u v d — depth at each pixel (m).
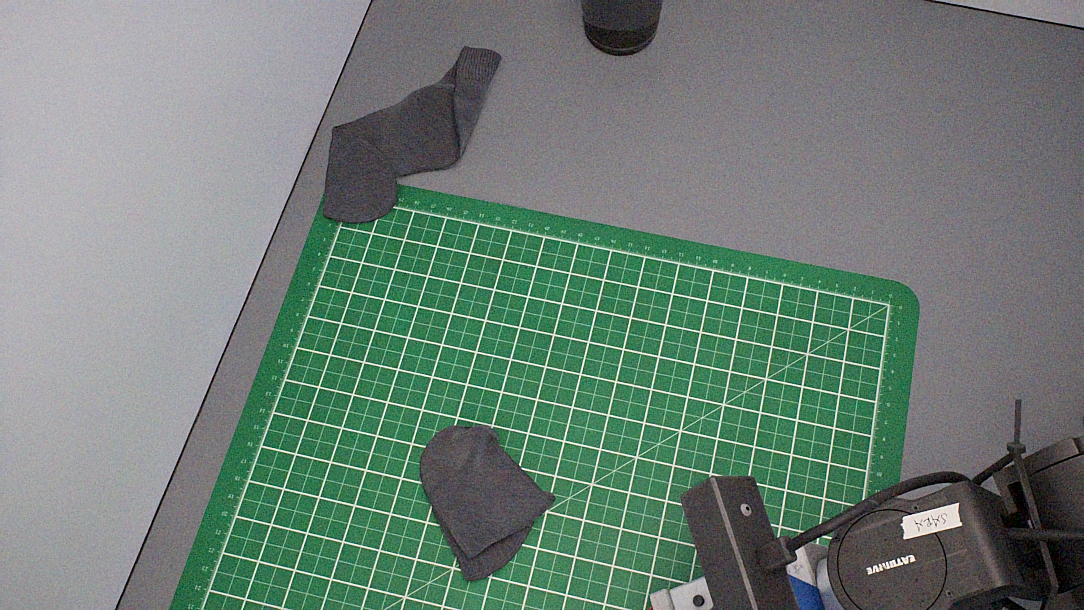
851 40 0.943
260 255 0.870
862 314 0.837
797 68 0.933
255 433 0.814
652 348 0.831
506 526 0.761
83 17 0.581
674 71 0.936
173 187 0.713
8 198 0.555
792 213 0.877
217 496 0.795
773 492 0.783
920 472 0.788
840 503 0.778
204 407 0.826
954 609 0.505
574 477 0.792
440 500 0.763
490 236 0.874
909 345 0.825
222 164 0.772
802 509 0.777
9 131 0.544
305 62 0.870
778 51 0.941
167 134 0.691
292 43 0.838
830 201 0.880
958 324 0.833
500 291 0.854
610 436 0.804
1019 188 0.879
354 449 0.806
